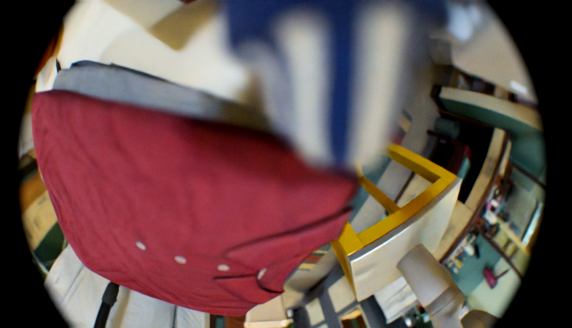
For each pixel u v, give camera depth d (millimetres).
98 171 59
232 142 62
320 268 1547
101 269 100
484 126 554
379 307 924
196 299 151
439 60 457
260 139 66
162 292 136
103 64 80
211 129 60
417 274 235
